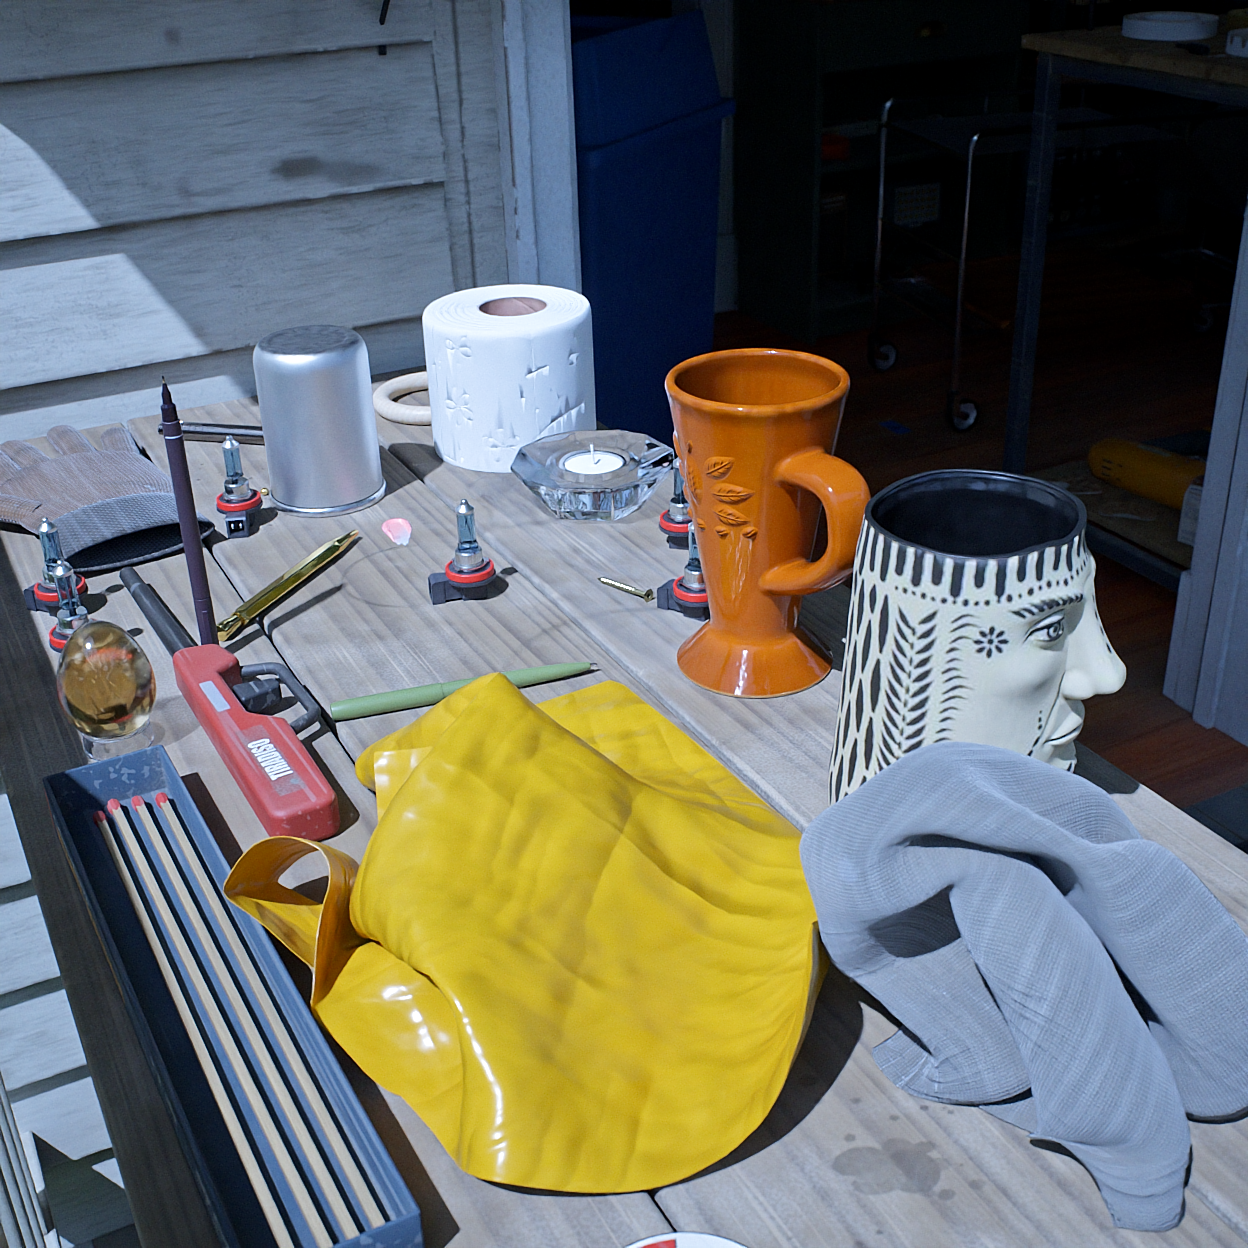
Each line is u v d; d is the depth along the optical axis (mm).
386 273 1188
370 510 963
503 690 593
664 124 2526
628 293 2587
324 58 1106
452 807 553
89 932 604
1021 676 577
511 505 964
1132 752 2113
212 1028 551
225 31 1061
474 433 1002
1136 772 2070
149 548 915
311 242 1154
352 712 737
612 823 580
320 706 760
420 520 947
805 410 679
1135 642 2386
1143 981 481
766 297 3851
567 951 535
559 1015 512
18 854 1240
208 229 1116
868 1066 529
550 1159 475
